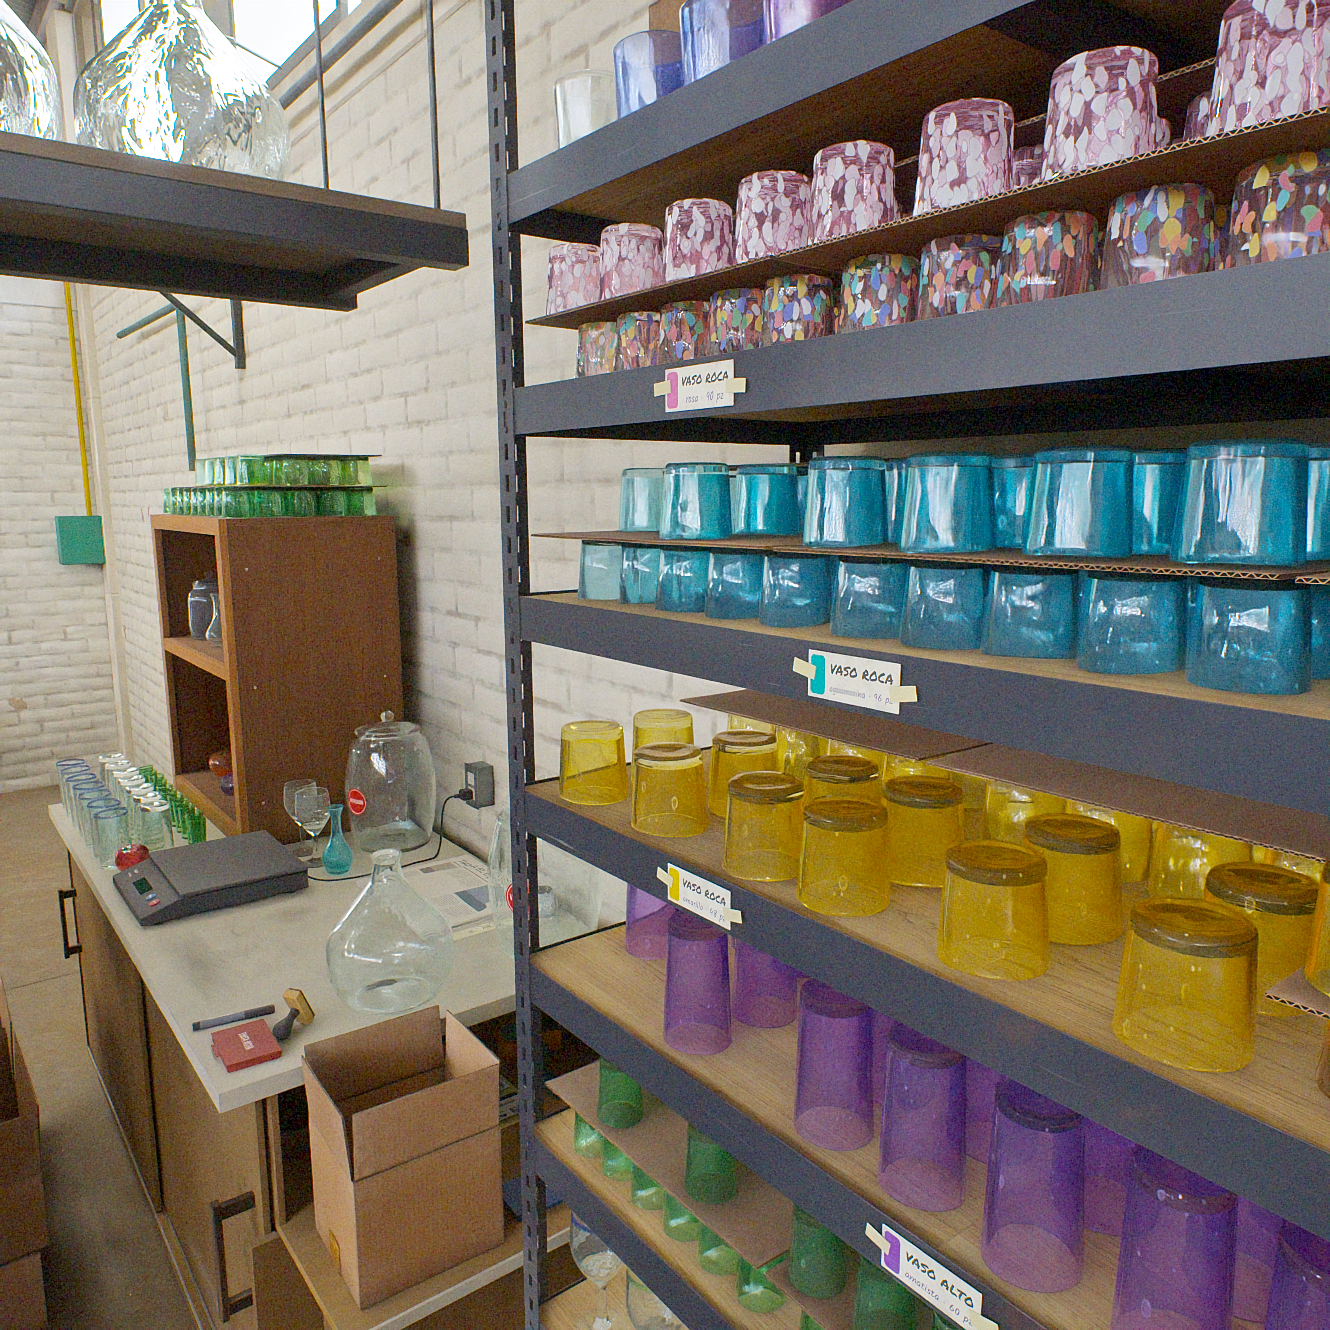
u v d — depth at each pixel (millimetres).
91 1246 2572
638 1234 1216
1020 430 1290
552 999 1313
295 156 3335
